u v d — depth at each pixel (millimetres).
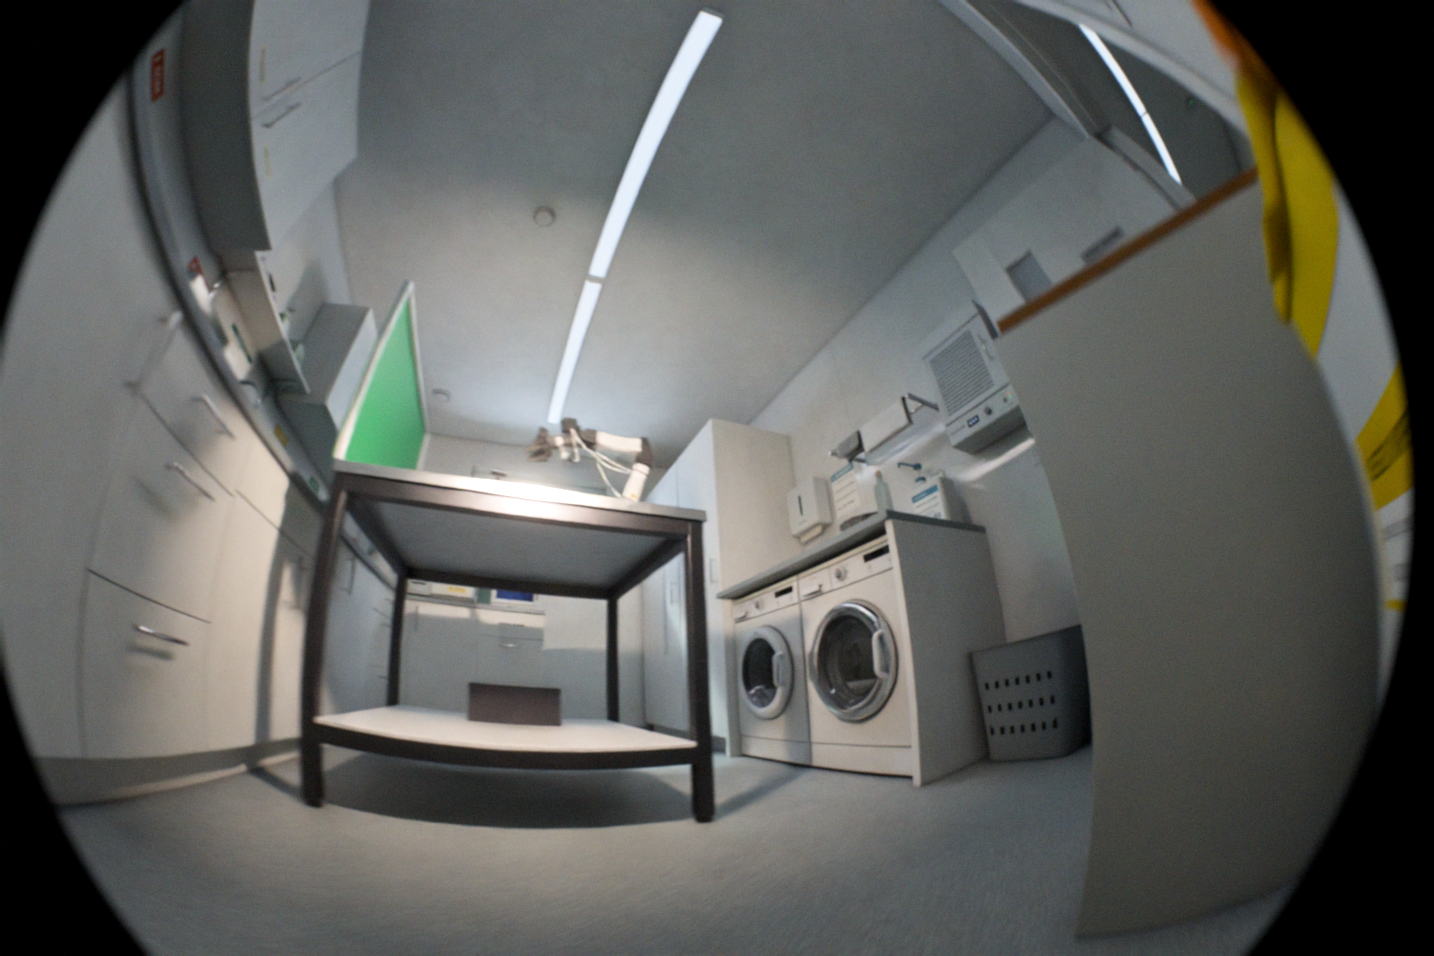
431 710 1571
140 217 160
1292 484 145
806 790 1279
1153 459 304
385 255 1887
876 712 1399
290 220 874
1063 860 376
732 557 2642
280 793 607
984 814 705
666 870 686
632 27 1047
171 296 318
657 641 3392
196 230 587
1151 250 288
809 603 1853
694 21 1037
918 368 2103
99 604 204
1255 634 166
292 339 1412
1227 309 207
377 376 1192
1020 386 455
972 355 1611
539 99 1302
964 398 1648
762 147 1608
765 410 3552
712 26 1030
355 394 1035
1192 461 262
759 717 2048
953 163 1550
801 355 2987
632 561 1734
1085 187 987
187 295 353
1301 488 133
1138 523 312
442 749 836
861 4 895
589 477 4104
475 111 1284
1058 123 1105
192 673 456
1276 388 160
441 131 1328
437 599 2613
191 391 453
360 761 1199
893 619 1410
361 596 1717
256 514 782
